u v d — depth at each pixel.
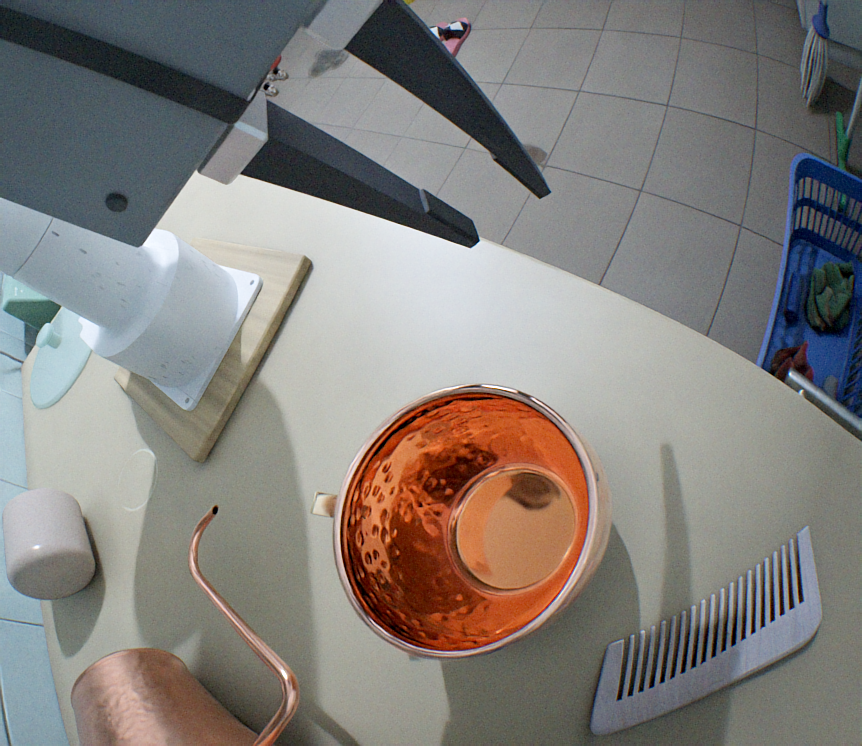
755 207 0.461
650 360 0.135
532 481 0.154
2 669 0.268
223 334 0.361
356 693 0.145
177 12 0.077
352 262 0.325
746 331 0.417
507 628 0.104
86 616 0.310
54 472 0.489
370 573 0.134
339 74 2.163
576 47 1.078
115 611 0.293
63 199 0.122
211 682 0.201
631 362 0.143
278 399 0.308
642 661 0.054
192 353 0.352
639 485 0.112
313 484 0.247
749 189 0.484
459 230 0.145
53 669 0.292
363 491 0.148
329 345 0.300
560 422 0.094
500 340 0.206
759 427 0.068
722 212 0.548
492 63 1.365
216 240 0.497
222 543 0.268
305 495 0.246
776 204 0.399
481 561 0.150
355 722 0.133
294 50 2.752
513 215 1.056
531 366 0.185
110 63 0.084
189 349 0.350
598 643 0.081
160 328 0.335
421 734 0.107
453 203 1.244
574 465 0.133
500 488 0.164
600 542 0.075
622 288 0.725
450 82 0.099
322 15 0.088
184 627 0.243
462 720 0.100
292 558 0.225
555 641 0.098
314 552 0.218
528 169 0.118
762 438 0.063
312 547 0.221
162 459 0.364
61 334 0.671
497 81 1.311
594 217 0.852
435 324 0.244
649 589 0.078
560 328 0.181
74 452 0.480
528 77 1.205
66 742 0.223
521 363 0.190
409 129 1.561
